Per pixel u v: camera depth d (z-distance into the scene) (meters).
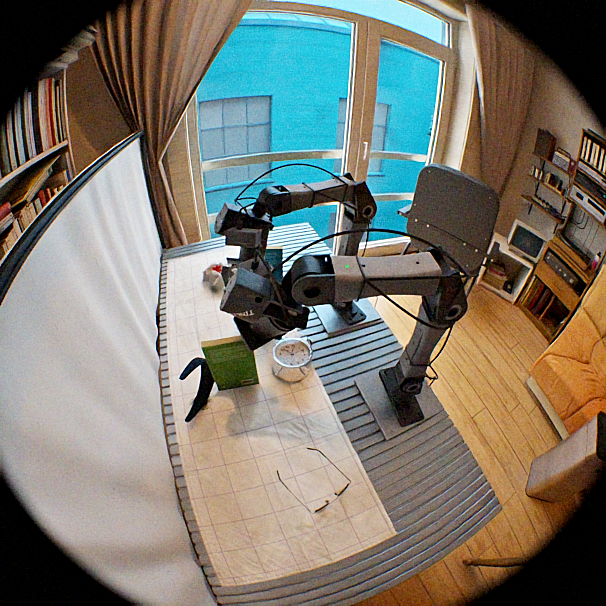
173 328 0.889
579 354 1.167
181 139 1.109
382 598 0.605
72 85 0.612
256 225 0.628
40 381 0.199
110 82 0.670
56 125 0.472
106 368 0.407
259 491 0.533
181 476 0.542
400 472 0.567
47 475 0.139
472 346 1.754
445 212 1.513
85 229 0.397
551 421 1.202
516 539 0.659
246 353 0.649
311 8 0.887
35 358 0.201
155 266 1.050
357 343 0.877
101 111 0.816
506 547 0.645
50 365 0.232
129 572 0.158
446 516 0.454
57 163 0.596
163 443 0.578
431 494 0.510
